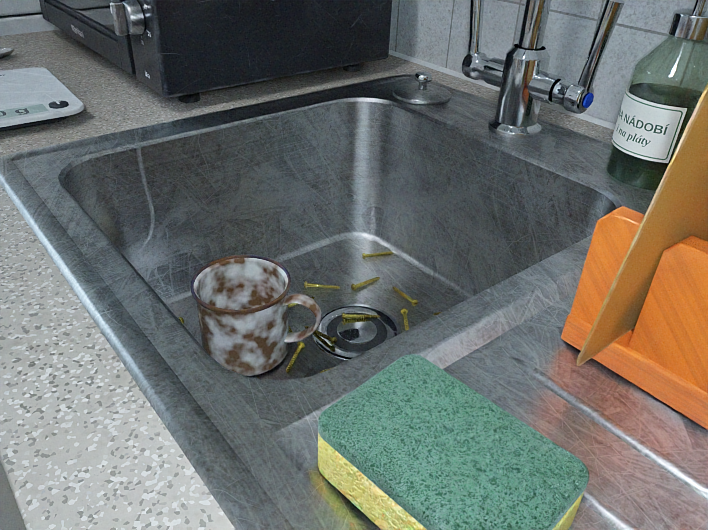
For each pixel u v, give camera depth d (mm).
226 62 639
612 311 286
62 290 367
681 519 254
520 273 396
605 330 297
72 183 517
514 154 571
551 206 552
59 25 824
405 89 696
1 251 401
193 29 600
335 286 668
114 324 336
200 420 281
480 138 599
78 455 266
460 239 653
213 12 605
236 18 623
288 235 711
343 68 787
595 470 274
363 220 759
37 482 254
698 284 276
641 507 258
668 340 297
